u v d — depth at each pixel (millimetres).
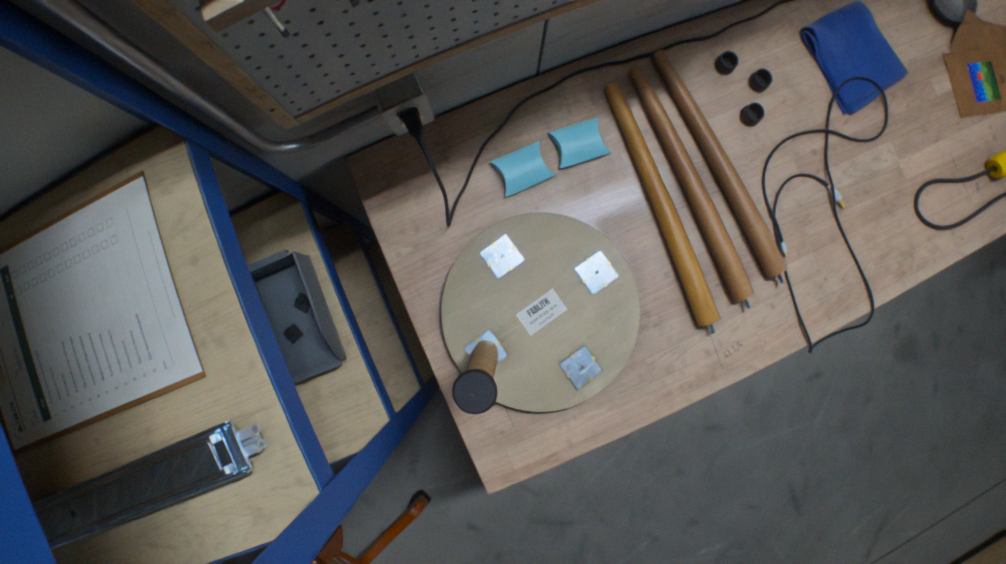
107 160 551
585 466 1805
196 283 546
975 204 928
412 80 722
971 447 1799
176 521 537
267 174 785
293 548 425
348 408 919
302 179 958
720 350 920
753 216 891
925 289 1820
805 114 934
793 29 940
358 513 1801
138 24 408
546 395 889
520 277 895
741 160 931
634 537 1795
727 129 933
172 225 548
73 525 493
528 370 890
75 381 539
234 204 918
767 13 941
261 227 930
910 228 926
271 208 931
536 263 896
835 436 1804
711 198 929
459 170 932
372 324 1303
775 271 889
